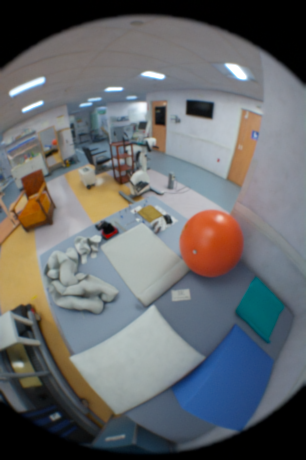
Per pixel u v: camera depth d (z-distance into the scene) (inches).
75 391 21.85
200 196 99.96
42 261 39.69
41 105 67.36
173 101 111.02
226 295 31.87
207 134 111.46
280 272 26.91
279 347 15.78
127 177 118.66
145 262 40.07
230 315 27.84
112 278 36.84
